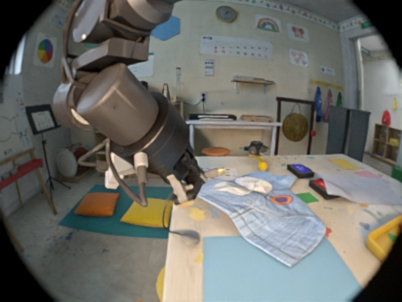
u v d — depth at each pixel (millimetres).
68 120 146
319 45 2028
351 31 1687
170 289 178
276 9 1874
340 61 2096
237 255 239
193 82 2100
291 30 1965
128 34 127
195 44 1979
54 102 150
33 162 981
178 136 176
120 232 1078
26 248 666
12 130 773
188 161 221
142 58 140
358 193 379
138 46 132
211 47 1999
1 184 560
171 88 2100
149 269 809
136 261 854
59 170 1706
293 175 537
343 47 1995
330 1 1405
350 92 2090
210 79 2103
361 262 168
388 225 204
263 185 446
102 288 619
